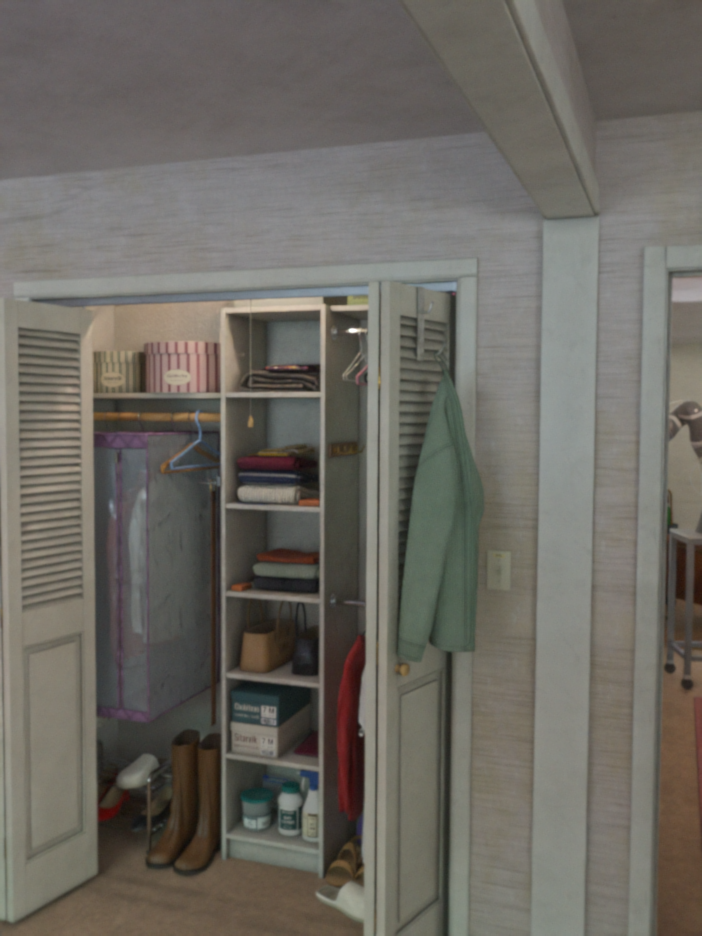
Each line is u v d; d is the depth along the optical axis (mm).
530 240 2538
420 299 2501
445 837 2737
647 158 2425
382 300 2398
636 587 2476
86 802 3155
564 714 2552
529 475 2572
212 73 2137
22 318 2852
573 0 1751
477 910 2687
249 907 3040
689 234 2400
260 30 1896
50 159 2870
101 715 3282
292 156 2763
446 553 2400
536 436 2560
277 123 2501
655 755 2495
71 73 2142
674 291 5797
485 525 2621
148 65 2090
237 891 3141
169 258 2922
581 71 2098
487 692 2644
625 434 2479
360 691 3185
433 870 2692
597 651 2533
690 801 3900
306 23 1861
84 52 2017
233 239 2843
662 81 2170
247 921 2956
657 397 2437
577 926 2570
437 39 1310
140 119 2474
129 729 3916
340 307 3160
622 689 2515
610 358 2482
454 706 2666
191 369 3352
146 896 3105
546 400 2526
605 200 2466
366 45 1970
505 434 2589
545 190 2182
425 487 2422
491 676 2637
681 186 2400
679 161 2399
